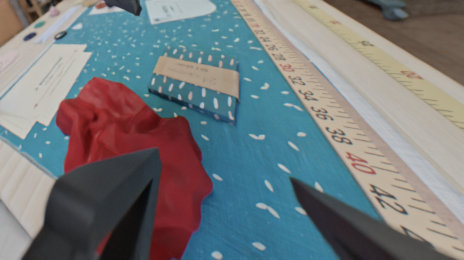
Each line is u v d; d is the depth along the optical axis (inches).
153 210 3.02
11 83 15.94
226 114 6.79
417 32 35.18
